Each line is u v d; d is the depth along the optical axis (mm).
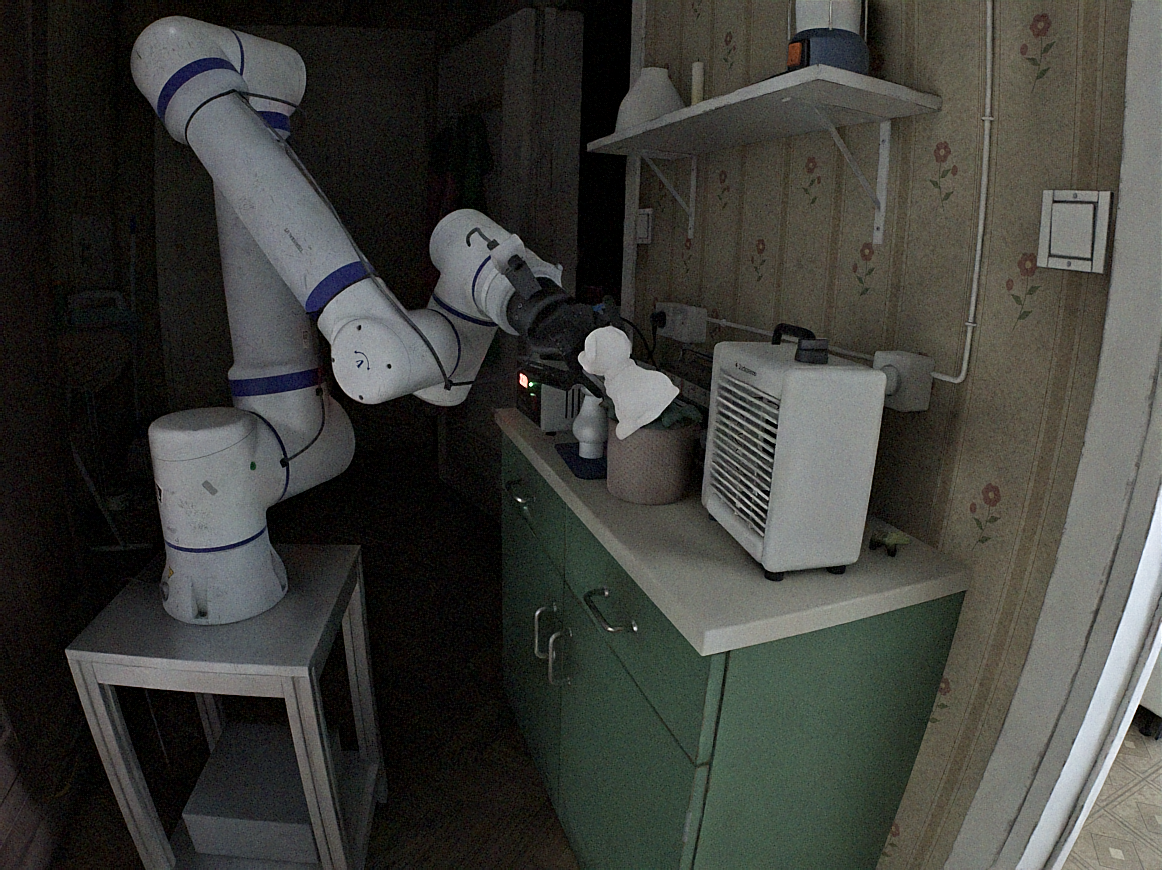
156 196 3009
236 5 2884
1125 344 534
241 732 1154
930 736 794
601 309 764
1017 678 669
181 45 761
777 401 676
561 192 2395
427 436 3812
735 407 779
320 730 849
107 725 808
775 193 1073
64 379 2369
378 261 3487
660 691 745
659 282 1505
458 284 841
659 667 745
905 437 841
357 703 1218
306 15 3017
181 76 752
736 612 649
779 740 699
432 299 873
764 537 707
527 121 2305
